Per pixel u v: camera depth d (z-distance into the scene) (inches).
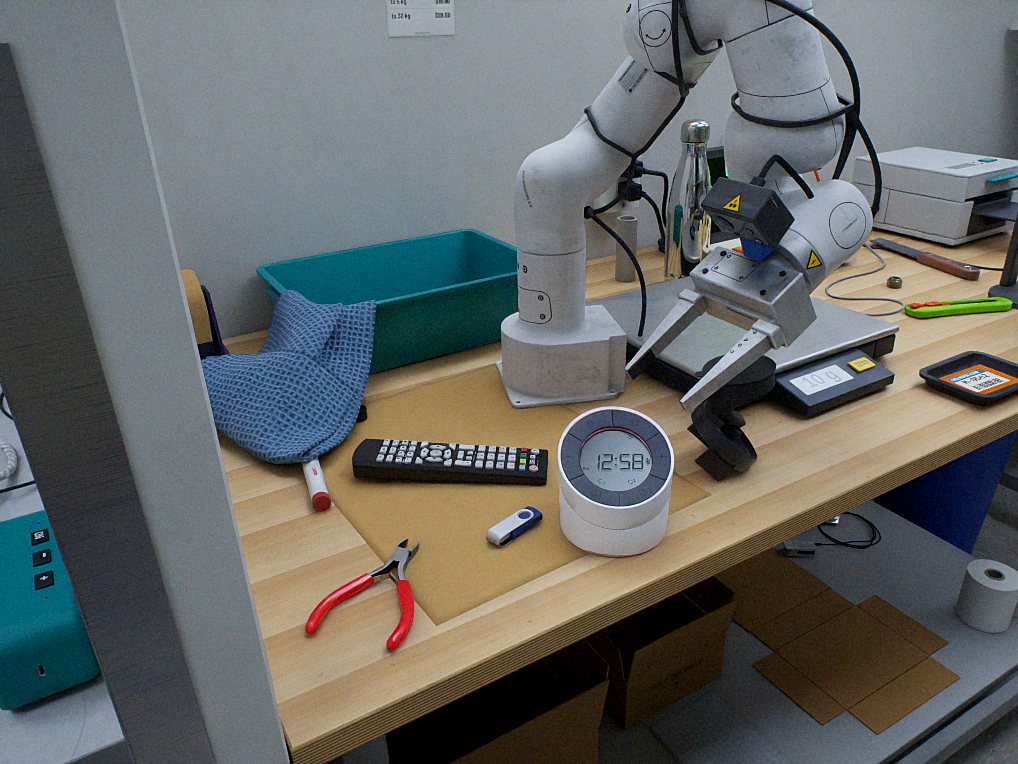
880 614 61.16
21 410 13.69
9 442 34.72
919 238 58.93
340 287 46.52
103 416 14.44
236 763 19.07
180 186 40.94
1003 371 37.66
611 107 35.64
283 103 42.06
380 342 39.27
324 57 42.29
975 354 38.62
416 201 48.08
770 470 30.98
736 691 54.95
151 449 15.18
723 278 29.33
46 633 20.69
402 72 44.75
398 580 25.14
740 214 26.85
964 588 59.95
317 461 31.47
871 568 66.20
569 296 35.38
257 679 18.48
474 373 39.78
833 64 62.19
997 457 72.73
